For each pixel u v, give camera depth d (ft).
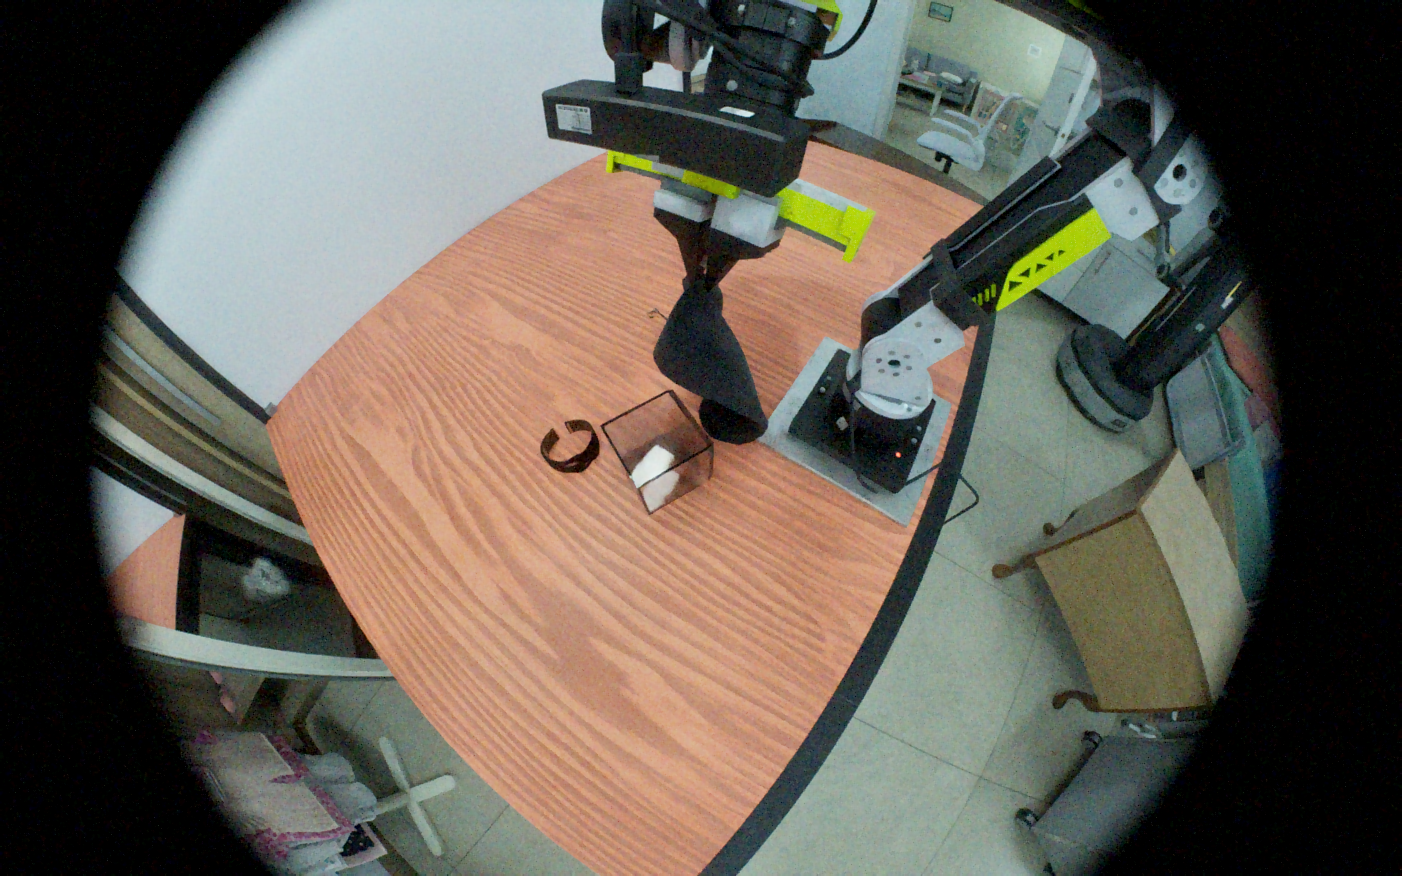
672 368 0.999
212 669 0.844
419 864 2.174
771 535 1.259
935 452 1.339
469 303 1.919
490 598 1.183
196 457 1.324
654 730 0.982
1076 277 4.685
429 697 1.011
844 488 1.295
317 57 0.840
